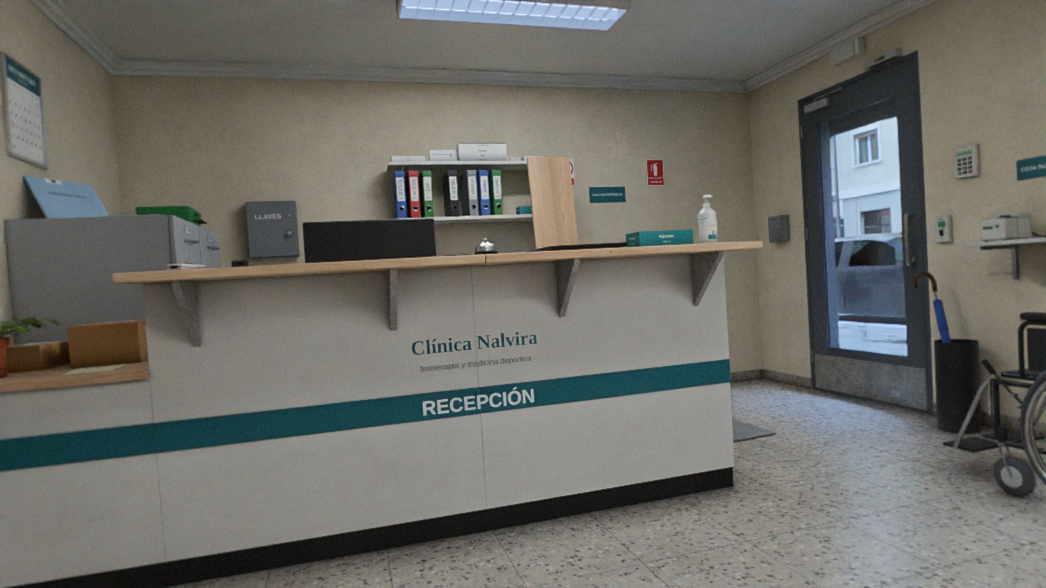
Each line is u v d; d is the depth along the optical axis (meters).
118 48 3.488
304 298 2.109
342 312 2.146
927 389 3.583
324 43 3.625
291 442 2.102
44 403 1.893
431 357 2.236
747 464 2.895
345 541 2.168
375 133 4.145
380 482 2.189
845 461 2.844
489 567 2.019
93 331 2.143
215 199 3.869
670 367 2.510
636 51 4.085
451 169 4.215
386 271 2.175
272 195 3.965
